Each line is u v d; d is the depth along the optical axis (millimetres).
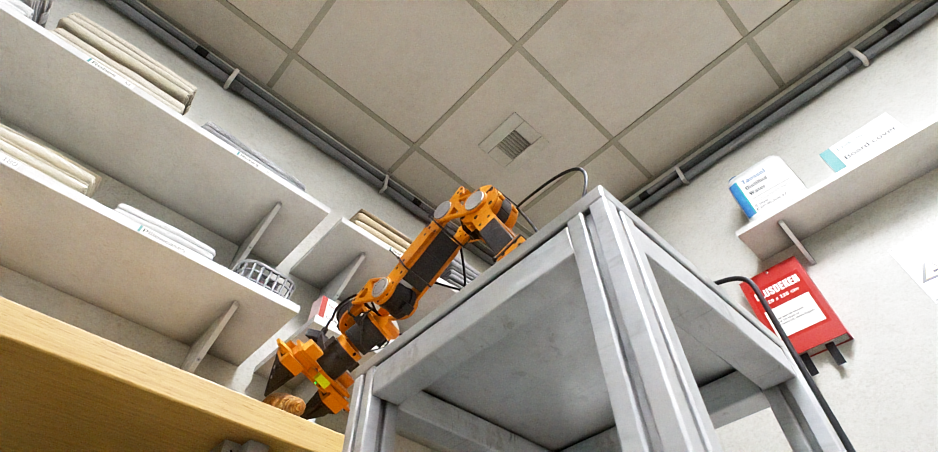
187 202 1400
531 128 2136
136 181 1355
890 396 1263
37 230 993
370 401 552
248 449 575
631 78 2002
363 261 1546
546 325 537
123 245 1018
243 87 1876
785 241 1645
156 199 1394
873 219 1513
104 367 504
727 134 2067
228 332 1200
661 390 290
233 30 1888
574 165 2272
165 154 1299
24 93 1191
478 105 2083
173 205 1407
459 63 1966
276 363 888
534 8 1830
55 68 1150
